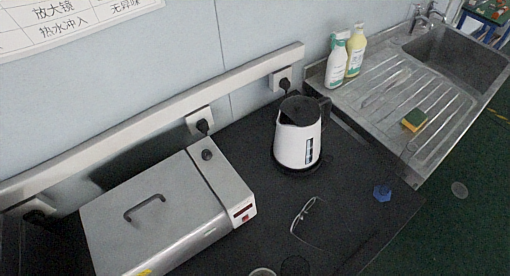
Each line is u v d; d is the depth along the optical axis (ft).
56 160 1.926
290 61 3.117
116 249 1.763
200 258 2.203
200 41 2.310
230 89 2.768
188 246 1.988
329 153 3.013
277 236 2.374
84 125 2.000
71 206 2.358
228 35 2.470
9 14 1.289
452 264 4.638
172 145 2.855
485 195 5.653
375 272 4.607
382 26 4.244
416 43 4.774
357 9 3.514
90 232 1.829
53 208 2.106
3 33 1.318
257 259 2.225
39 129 1.756
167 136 2.729
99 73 1.849
